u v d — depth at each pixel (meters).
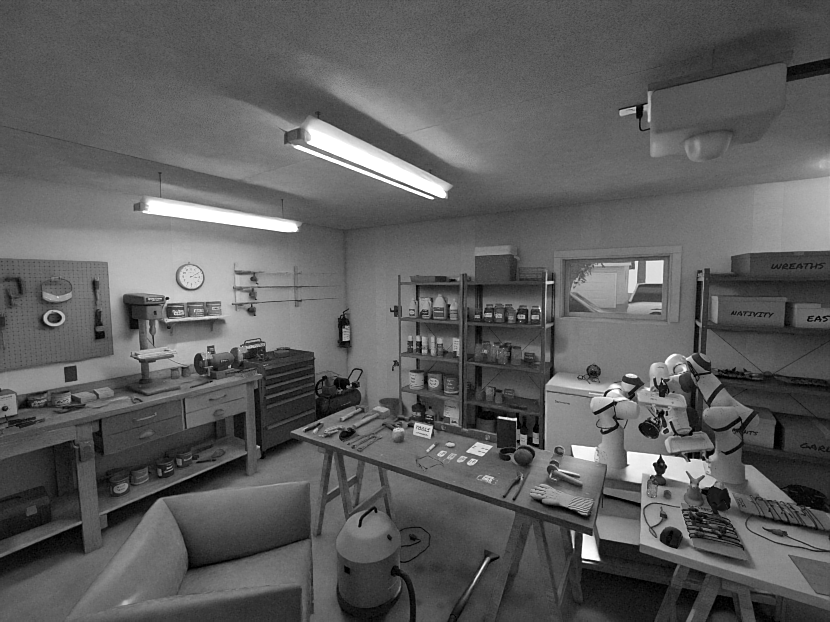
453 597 1.961
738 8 0.951
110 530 2.495
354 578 1.797
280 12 0.971
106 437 2.317
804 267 2.306
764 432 2.472
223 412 2.955
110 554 2.268
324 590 2.011
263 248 3.914
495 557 2.226
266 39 1.079
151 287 3.029
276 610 1.152
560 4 0.948
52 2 0.910
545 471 1.859
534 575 2.105
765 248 2.698
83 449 2.208
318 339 4.620
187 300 3.275
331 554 2.285
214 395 2.912
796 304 2.358
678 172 2.421
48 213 2.475
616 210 3.215
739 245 2.780
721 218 2.828
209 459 3.068
